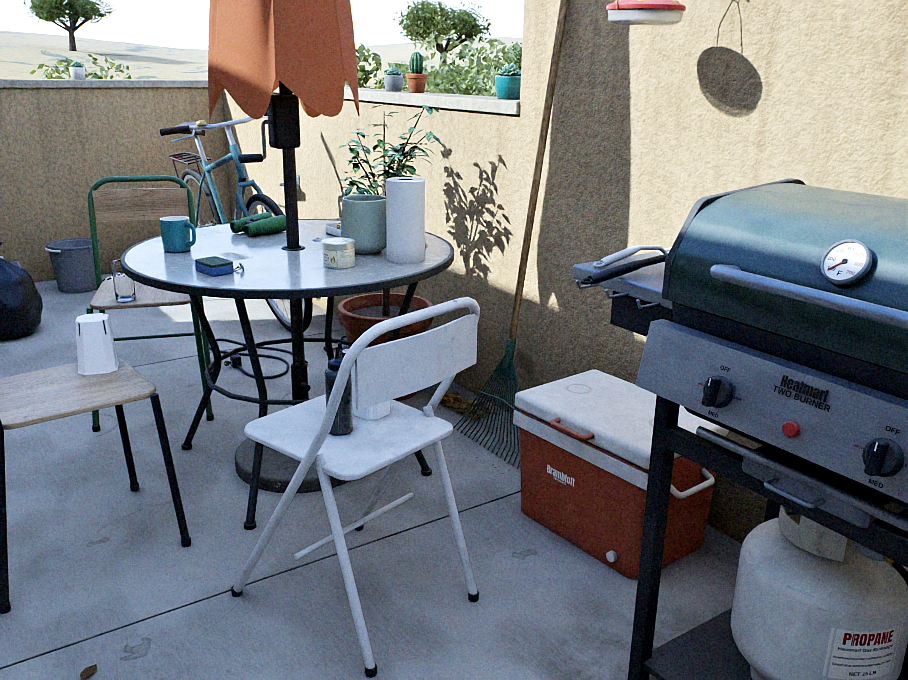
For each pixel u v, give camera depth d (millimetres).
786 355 1243
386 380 1608
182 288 2057
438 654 1829
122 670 1766
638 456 1976
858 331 1132
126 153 4902
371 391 1589
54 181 4724
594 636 1895
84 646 1836
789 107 1935
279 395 3235
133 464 2471
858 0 1760
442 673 1772
